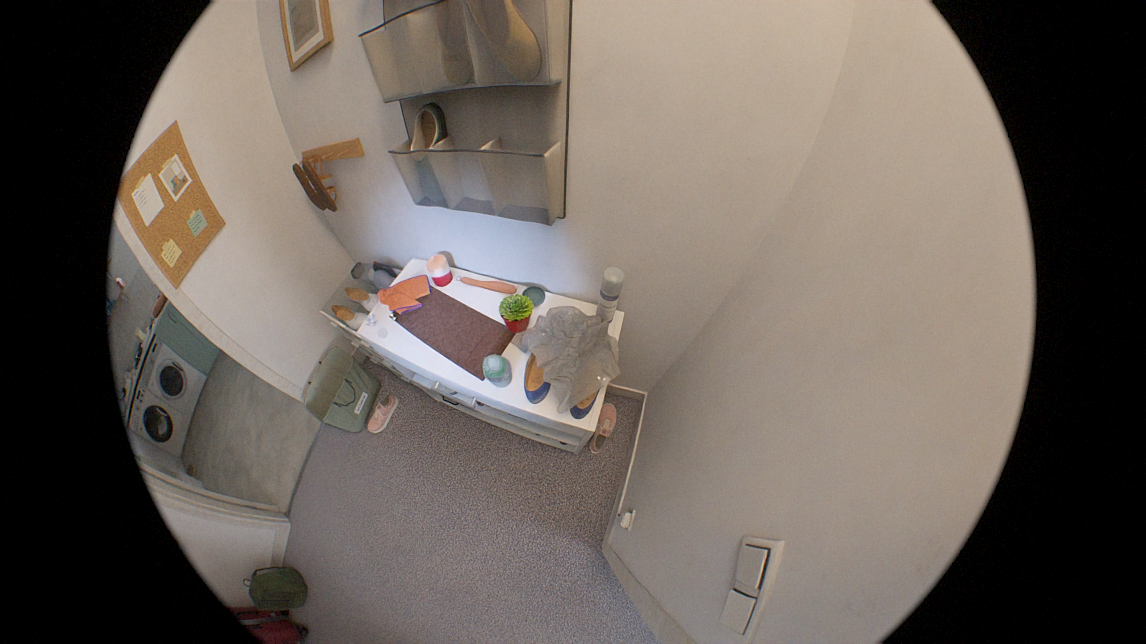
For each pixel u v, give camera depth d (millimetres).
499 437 1194
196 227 259
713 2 190
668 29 251
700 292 653
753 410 366
